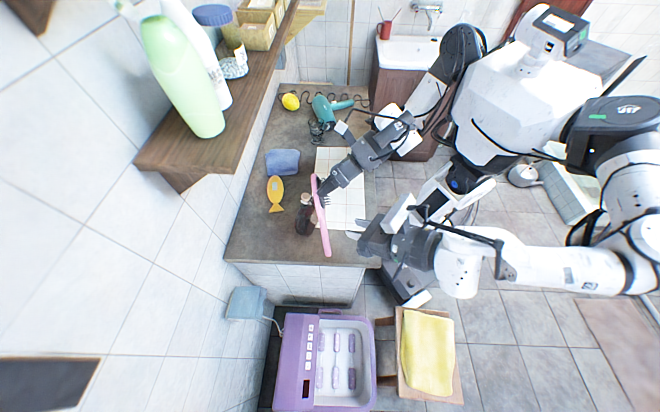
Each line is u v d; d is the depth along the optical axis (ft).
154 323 1.486
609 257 1.120
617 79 1.635
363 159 1.857
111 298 1.191
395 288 4.214
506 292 4.790
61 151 0.952
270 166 2.960
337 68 5.924
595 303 4.688
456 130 2.424
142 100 1.331
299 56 5.718
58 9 0.923
